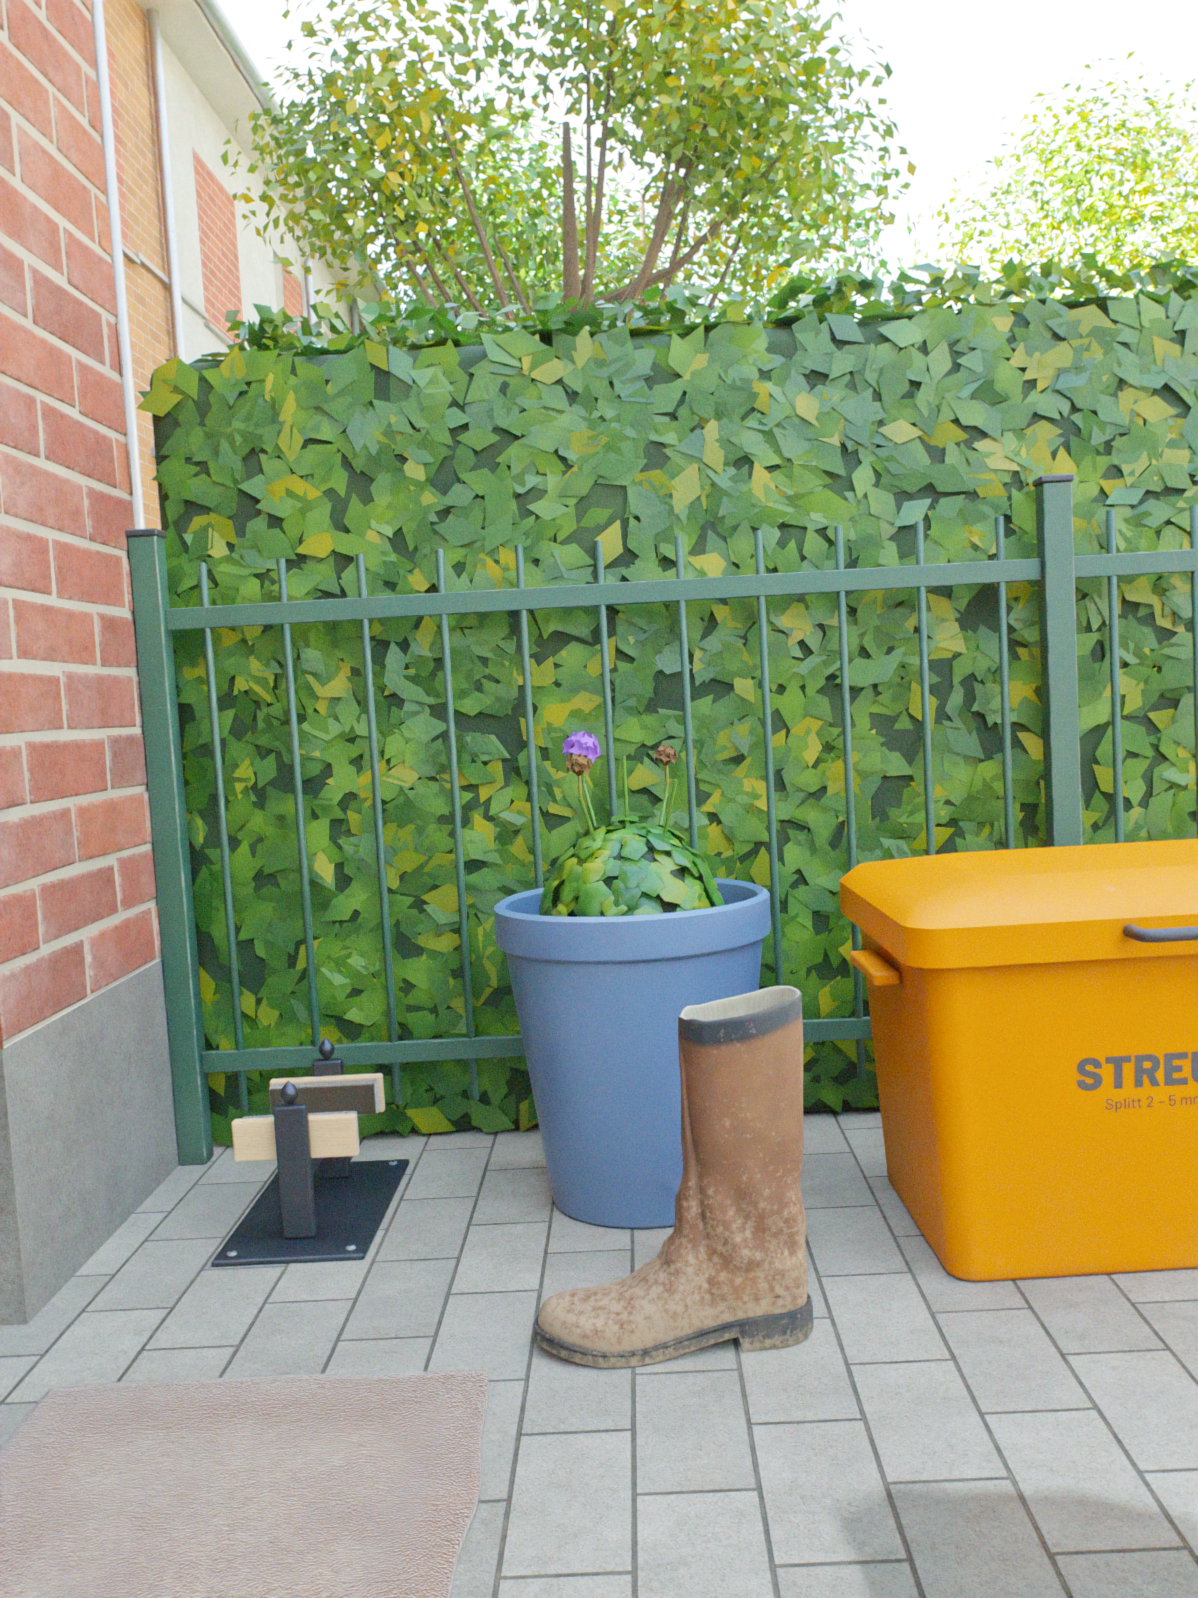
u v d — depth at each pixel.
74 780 1.724
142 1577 1.043
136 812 1.929
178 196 9.822
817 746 2.030
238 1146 1.704
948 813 2.035
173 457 2.011
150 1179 1.908
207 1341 1.449
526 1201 1.801
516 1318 1.462
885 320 2.031
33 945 1.580
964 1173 1.466
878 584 1.952
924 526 2.008
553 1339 1.357
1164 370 1.975
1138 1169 1.468
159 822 1.981
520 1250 1.642
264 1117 1.727
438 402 1.998
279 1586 1.024
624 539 2.016
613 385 1.998
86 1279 1.628
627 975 1.616
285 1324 1.478
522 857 2.048
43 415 1.692
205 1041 2.092
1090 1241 1.478
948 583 1.950
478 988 2.064
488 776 2.040
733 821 2.038
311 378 2.000
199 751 2.050
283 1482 1.162
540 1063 1.706
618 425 2.000
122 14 8.857
